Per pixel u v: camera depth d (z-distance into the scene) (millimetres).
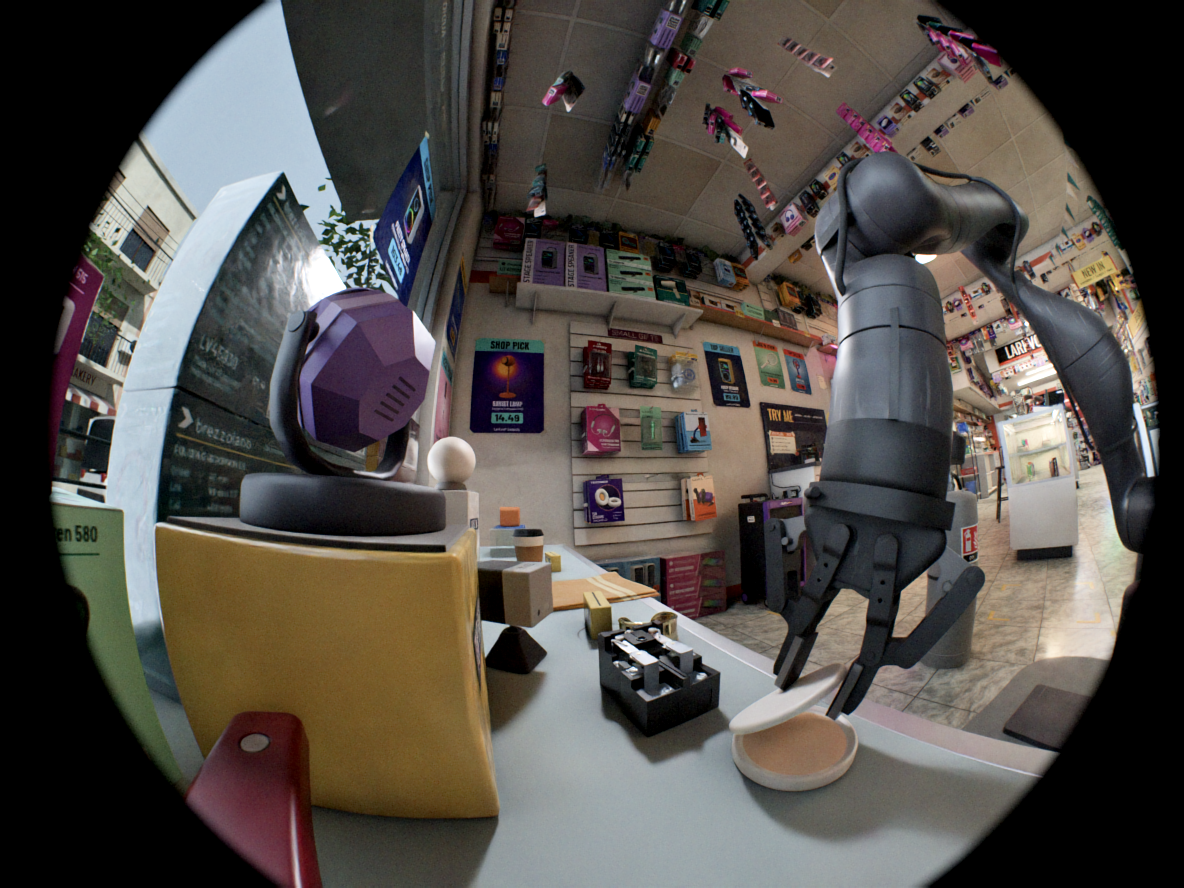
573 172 1725
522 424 1763
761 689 177
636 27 738
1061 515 616
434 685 87
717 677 171
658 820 78
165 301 87
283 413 101
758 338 2467
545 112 1249
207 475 124
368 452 471
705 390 2171
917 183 94
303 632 74
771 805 73
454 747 82
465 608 104
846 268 147
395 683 82
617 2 598
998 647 429
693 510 1774
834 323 2941
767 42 701
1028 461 1255
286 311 208
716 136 1079
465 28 546
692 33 740
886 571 108
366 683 78
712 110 1087
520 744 137
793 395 2449
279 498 93
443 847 53
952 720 310
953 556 87
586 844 65
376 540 103
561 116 1290
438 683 88
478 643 152
